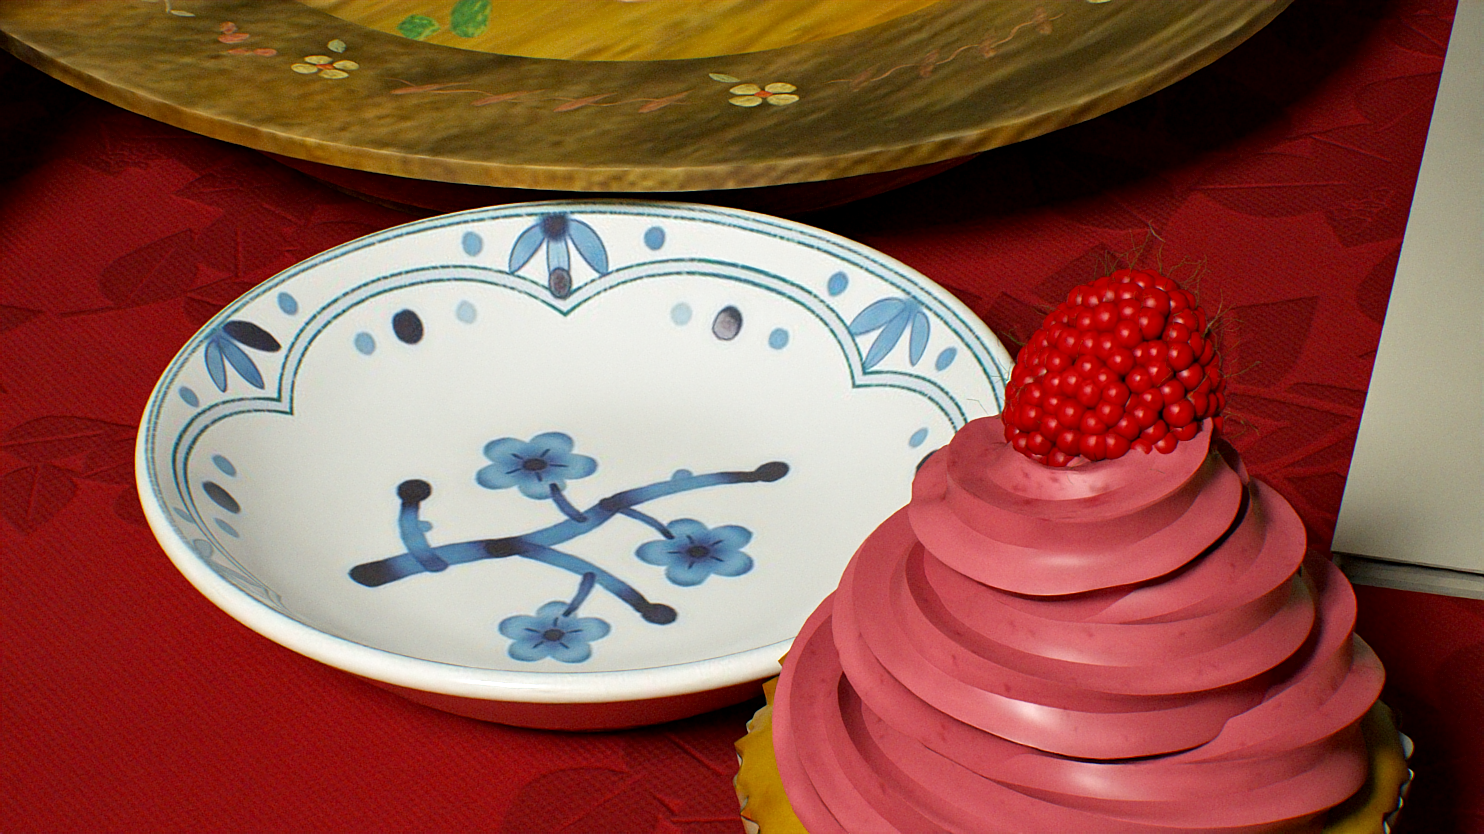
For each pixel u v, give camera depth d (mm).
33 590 504
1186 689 398
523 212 528
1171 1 558
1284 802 402
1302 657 413
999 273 560
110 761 476
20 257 567
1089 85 537
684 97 541
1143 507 398
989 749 405
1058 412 403
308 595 481
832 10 586
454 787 472
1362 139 588
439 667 449
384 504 502
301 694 486
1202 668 400
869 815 409
